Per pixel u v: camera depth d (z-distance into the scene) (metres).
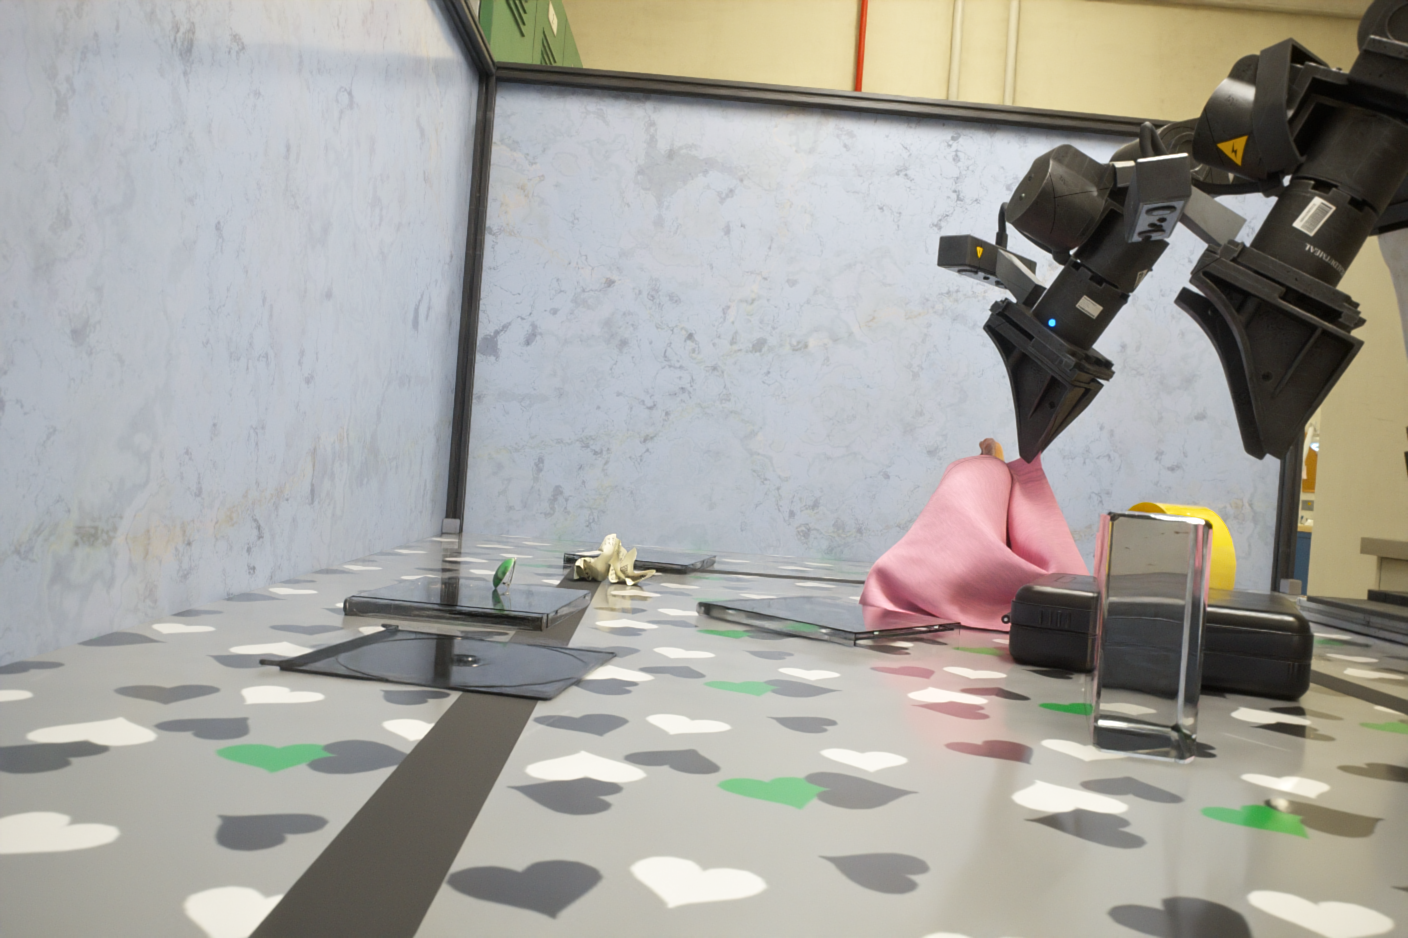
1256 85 0.670
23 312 0.447
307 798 0.317
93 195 0.494
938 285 1.379
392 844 0.285
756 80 3.537
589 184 1.365
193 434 0.619
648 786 0.355
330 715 0.414
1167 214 0.669
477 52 1.276
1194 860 0.320
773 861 0.295
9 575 0.451
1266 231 0.658
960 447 1.381
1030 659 0.654
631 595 0.856
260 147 0.682
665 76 1.348
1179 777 0.416
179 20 0.561
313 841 0.283
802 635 0.713
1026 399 0.903
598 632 0.662
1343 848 0.340
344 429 0.904
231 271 0.654
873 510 1.378
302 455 0.806
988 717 0.501
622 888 0.269
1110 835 0.338
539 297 1.364
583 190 1.365
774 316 1.373
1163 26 3.527
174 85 0.562
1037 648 0.650
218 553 0.666
